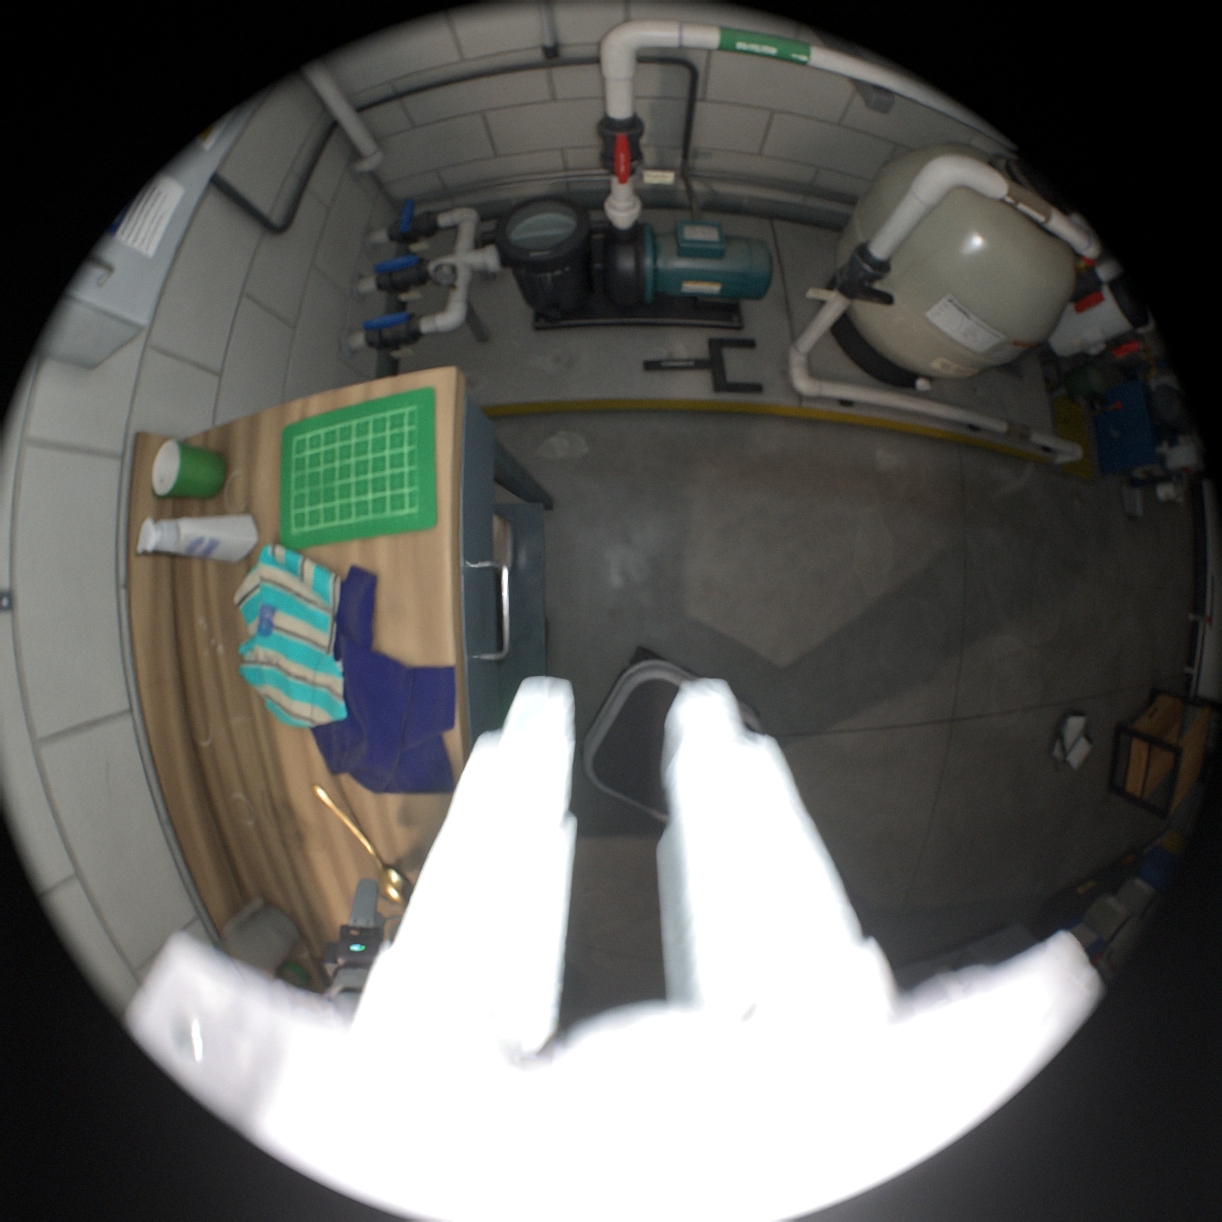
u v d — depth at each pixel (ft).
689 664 4.579
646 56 1.610
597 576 4.538
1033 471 4.062
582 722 4.700
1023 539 4.178
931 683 4.449
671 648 4.572
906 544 4.312
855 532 4.339
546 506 4.165
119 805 1.243
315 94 1.402
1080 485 3.992
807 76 1.529
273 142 1.378
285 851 1.822
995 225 1.375
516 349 3.954
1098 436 3.796
